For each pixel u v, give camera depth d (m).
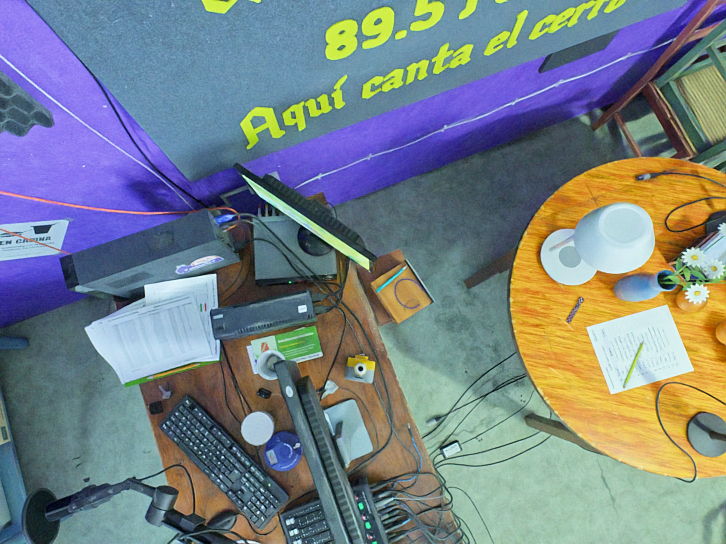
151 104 1.071
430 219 2.326
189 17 0.881
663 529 2.061
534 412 2.152
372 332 1.472
